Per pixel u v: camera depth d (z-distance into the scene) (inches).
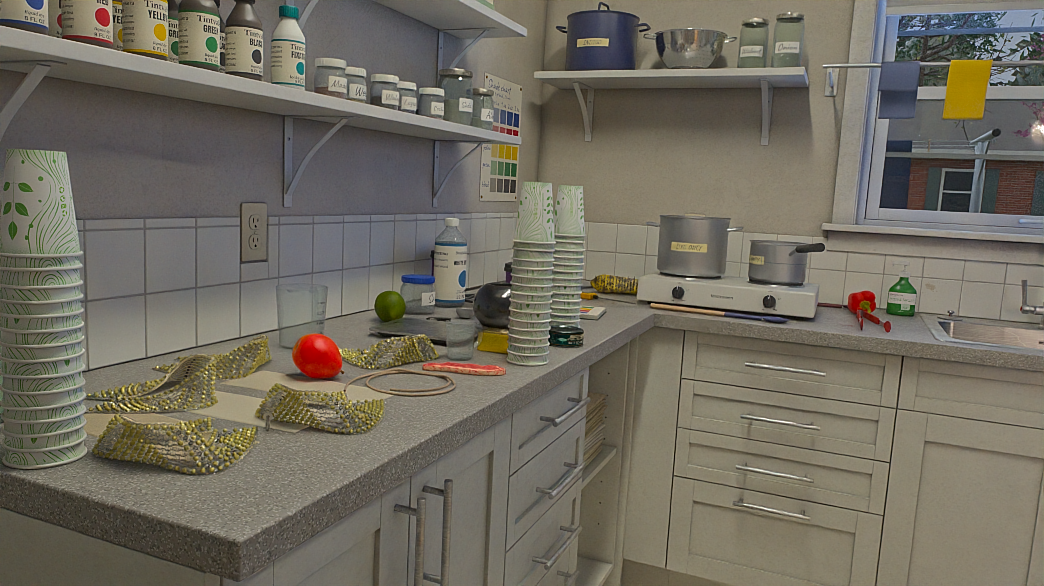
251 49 49.00
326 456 34.97
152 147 50.64
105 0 39.14
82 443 33.56
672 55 95.88
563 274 65.83
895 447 76.92
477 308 67.51
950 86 82.08
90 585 29.80
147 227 50.64
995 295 91.64
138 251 50.16
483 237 97.99
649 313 82.83
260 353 49.78
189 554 27.44
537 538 60.87
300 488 31.20
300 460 34.31
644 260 108.33
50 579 30.75
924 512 76.74
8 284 30.83
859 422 78.32
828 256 98.61
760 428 82.05
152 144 50.62
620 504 86.76
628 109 107.30
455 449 44.95
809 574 81.84
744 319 82.48
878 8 95.98
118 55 38.38
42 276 31.04
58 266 31.39
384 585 38.91
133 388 43.29
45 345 31.33
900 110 85.19
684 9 102.91
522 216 54.30
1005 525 74.00
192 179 53.99
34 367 31.35
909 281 95.17
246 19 48.63
